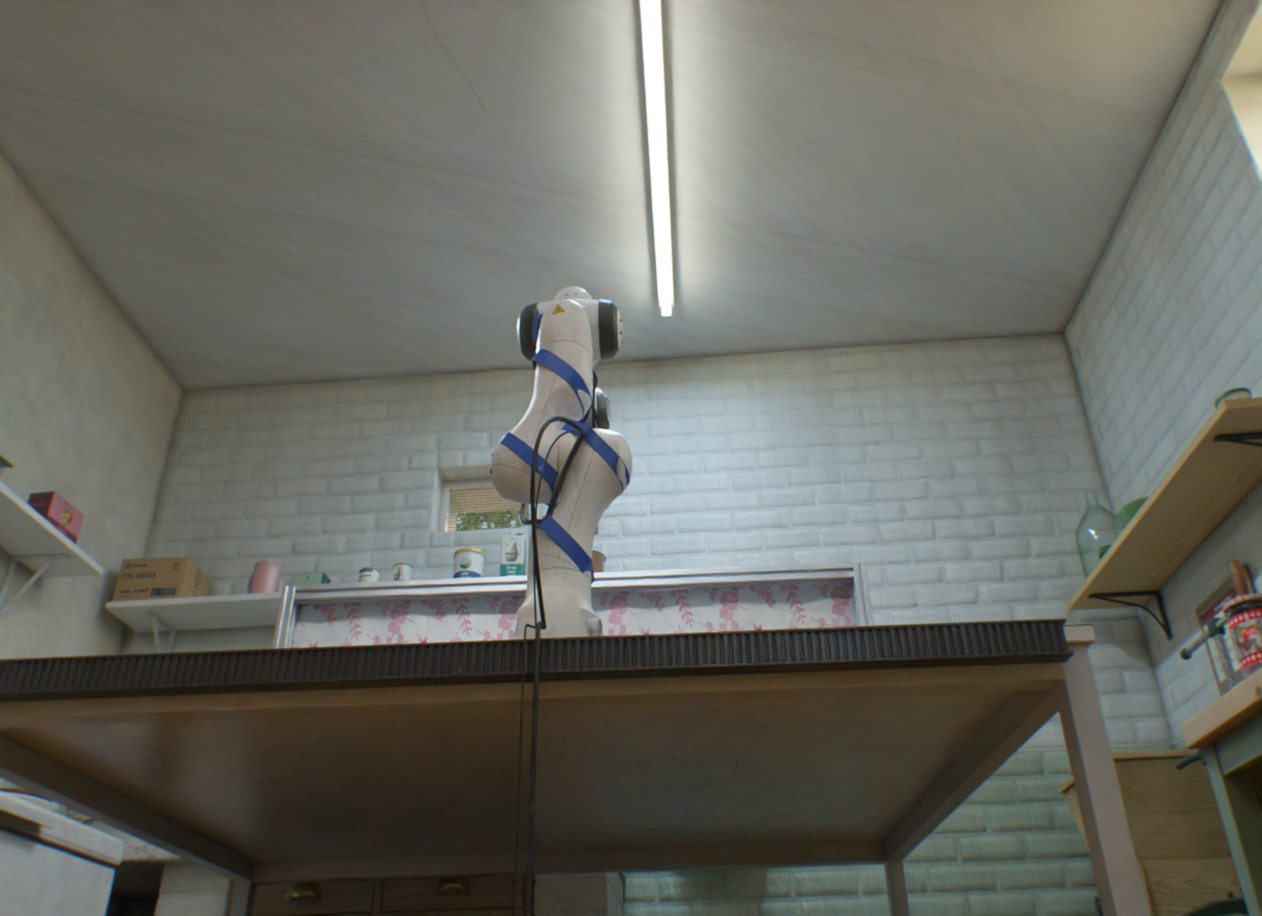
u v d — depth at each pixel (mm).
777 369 3813
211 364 3844
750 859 2340
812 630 1261
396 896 2521
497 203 3170
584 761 1704
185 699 1298
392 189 3110
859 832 2262
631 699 1291
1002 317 3706
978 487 3512
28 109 2827
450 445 3764
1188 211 2839
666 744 1628
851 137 2976
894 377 3753
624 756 1683
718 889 2960
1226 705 1724
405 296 3536
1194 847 2479
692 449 3674
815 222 3271
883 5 2608
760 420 3710
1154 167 3028
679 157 3027
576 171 3065
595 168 3056
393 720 1488
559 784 1834
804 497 3547
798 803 2005
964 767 1696
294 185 3088
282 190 3104
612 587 2700
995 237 3347
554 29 2648
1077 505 3452
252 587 3379
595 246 3343
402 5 2579
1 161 2955
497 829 2151
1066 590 3310
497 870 2354
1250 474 2505
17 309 2999
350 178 3069
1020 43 2714
